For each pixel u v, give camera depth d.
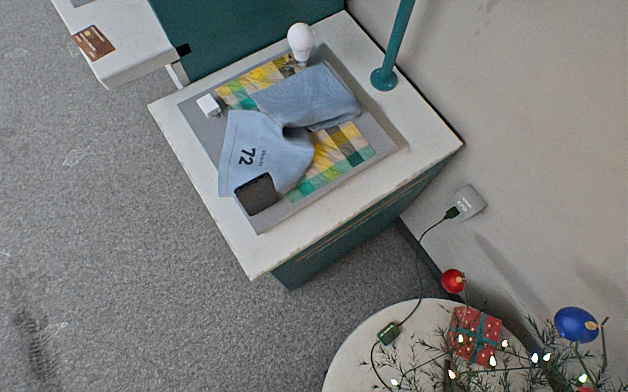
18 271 1.444
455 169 0.934
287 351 1.376
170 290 1.438
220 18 0.740
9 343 1.356
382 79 0.840
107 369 1.334
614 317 0.733
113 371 1.332
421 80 0.854
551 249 0.780
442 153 0.800
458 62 0.718
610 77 0.493
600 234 0.648
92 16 0.745
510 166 0.750
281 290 1.454
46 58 1.798
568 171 0.632
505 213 0.851
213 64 0.836
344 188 0.762
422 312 1.005
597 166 0.579
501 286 1.056
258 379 1.339
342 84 0.804
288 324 1.410
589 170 0.596
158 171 1.613
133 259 1.475
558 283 0.823
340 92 0.791
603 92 0.511
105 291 1.428
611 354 0.805
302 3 0.838
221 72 0.853
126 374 1.330
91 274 1.448
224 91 0.787
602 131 0.542
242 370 1.348
